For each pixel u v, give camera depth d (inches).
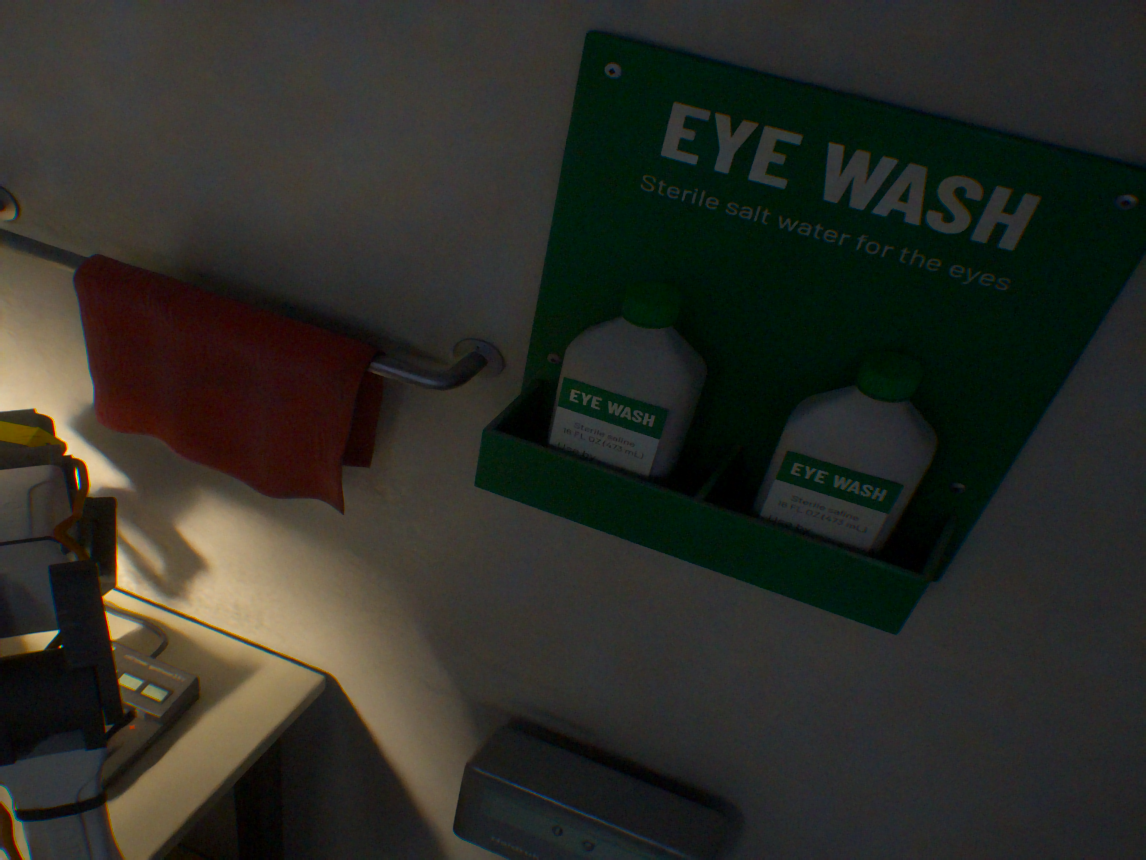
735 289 29.15
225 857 67.19
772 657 37.82
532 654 42.88
